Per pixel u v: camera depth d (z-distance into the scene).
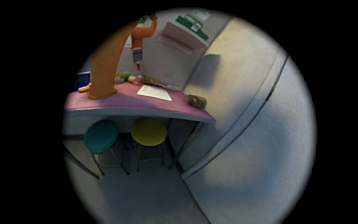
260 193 0.194
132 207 0.298
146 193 0.473
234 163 0.358
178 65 0.479
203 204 0.522
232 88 0.339
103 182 0.272
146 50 0.248
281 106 0.141
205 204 0.503
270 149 0.203
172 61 0.427
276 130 0.179
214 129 0.465
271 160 0.192
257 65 0.169
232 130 0.359
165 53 0.340
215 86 0.428
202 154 0.550
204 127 0.530
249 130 0.296
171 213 0.418
